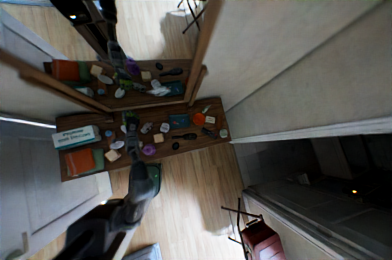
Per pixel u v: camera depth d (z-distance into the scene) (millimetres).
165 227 1557
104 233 480
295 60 772
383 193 1446
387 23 464
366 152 2168
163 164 1678
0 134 638
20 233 617
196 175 1766
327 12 459
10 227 589
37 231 687
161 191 1616
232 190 1865
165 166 1680
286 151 2254
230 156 1952
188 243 1593
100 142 808
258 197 1590
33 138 789
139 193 431
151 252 1369
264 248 1092
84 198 1060
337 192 1785
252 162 2035
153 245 1469
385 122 507
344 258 745
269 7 389
